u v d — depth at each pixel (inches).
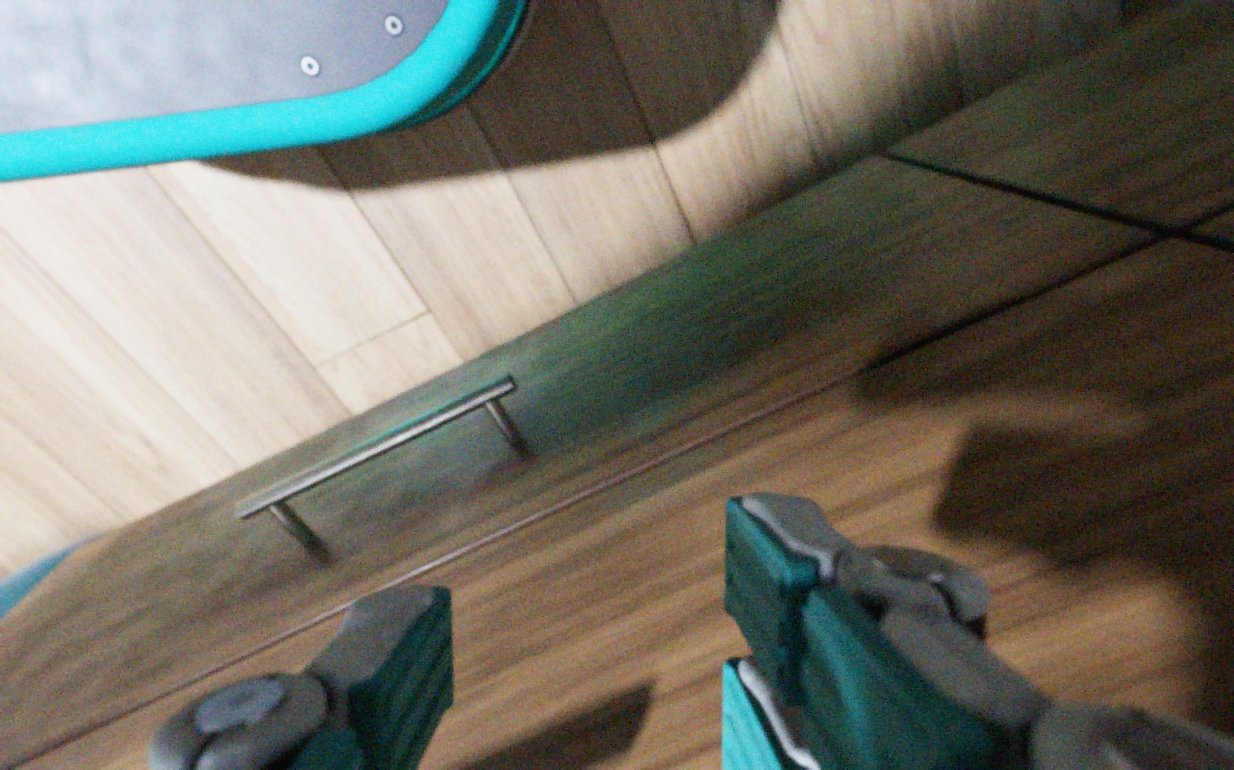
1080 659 5.74
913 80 22.95
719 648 7.36
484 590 10.21
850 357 10.90
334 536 14.22
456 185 23.07
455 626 9.82
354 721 3.02
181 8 11.78
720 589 8.04
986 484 7.59
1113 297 9.28
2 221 22.59
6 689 15.30
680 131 22.93
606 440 12.30
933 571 2.80
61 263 23.28
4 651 17.25
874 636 2.39
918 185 15.48
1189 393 7.46
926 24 22.25
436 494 13.68
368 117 12.77
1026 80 17.85
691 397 12.18
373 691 3.00
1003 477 7.57
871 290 12.43
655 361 14.17
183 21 11.86
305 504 16.46
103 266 23.42
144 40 11.94
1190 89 13.26
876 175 17.28
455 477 13.93
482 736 7.91
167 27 11.88
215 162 22.22
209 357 25.10
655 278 18.68
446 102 14.98
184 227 23.05
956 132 17.13
